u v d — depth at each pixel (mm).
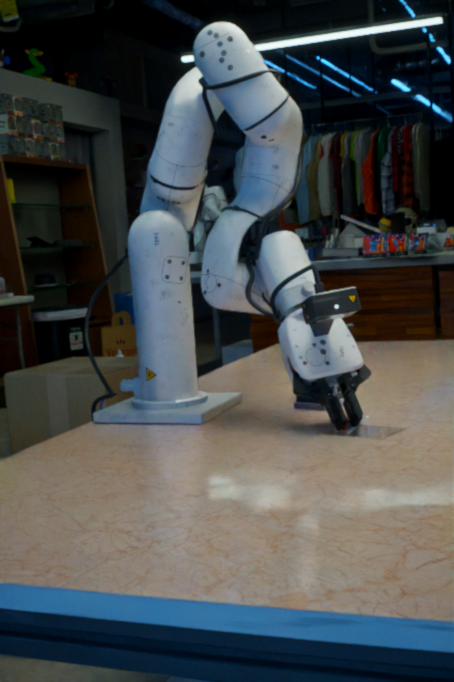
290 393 1551
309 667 646
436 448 1077
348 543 756
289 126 1278
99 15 10241
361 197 8093
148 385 1399
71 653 711
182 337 1390
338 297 1165
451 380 1579
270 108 1249
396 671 627
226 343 9226
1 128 6830
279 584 674
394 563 702
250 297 1288
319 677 637
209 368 5614
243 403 1481
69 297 8106
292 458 1075
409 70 11413
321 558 724
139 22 11166
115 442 1233
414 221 6398
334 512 847
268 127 1254
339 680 632
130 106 9759
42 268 7753
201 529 821
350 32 7563
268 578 688
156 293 1372
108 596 680
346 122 8284
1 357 6927
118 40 9524
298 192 8327
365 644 611
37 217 7692
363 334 3837
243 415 1374
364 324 3830
